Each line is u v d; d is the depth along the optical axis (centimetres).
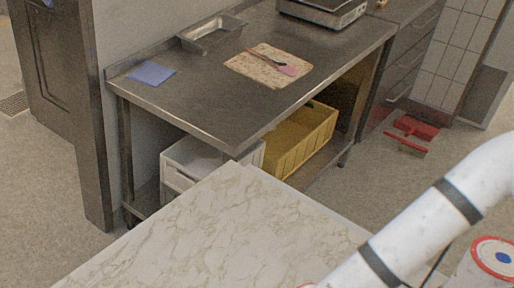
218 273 123.7
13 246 249.1
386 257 73.9
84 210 259.2
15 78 370.4
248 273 123.7
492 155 69.2
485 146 71.0
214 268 124.9
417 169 292.1
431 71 312.4
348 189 279.5
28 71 303.1
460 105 310.1
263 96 189.6
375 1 256.3
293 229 134.6
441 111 319.4
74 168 293.6
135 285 121.1
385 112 299.2
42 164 296.4
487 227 257.8
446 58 302.4
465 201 70.0
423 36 282.8
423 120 328.6
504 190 69.3
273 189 146.4
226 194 144.9
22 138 315.5
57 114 304.7
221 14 229.9
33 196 276.0
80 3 174.6
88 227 258.6
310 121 282.5
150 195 247.4
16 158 300.7
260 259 127.0
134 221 254.2
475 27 283.4
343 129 290.1
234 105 185.0
